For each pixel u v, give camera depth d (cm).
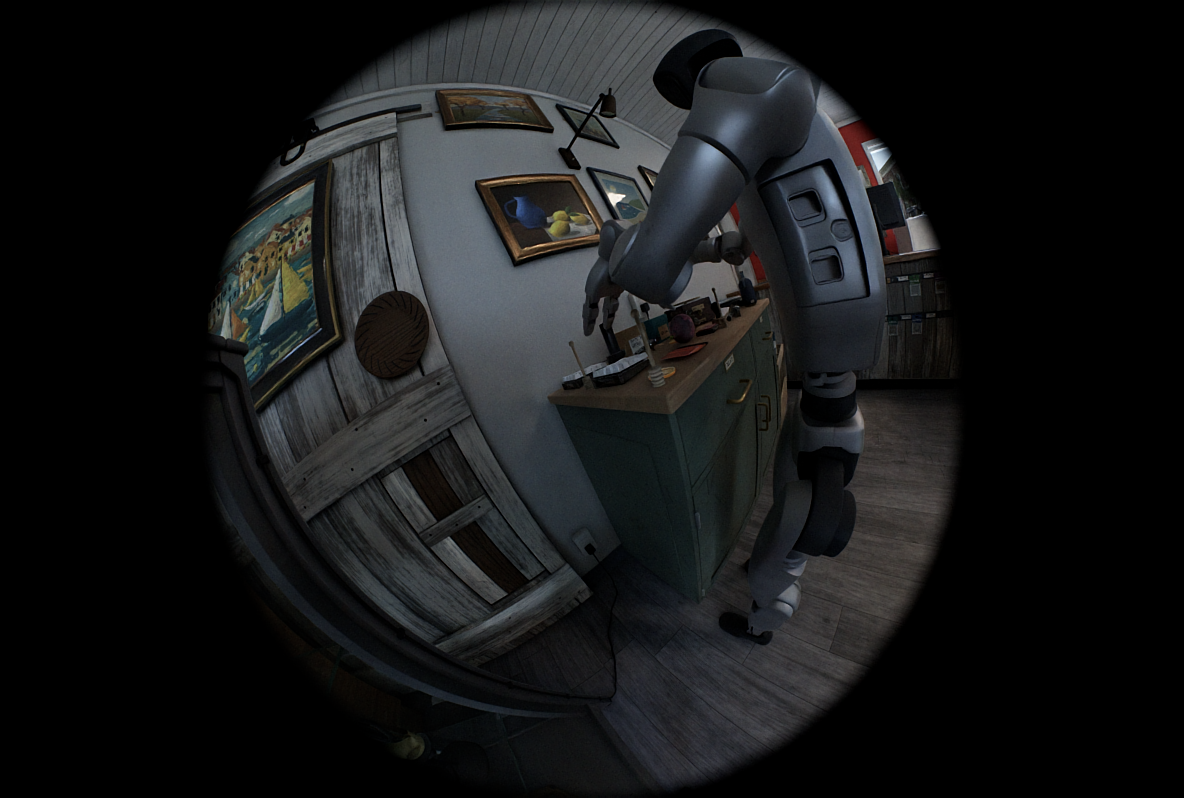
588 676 37.3
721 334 41.3
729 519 47.8
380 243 31.9
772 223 10.6
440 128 32.7
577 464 71.4
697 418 31.8
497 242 54.4
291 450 19.9
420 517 41.9
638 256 14.1
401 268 36.8
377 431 34.6
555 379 66.8
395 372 37.0
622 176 80.6
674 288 16.5
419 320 39.7
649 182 92.6
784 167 6.1
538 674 40.0
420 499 42.4
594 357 74.3
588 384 45.1
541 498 64.6
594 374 42.3
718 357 32.3
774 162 6.4
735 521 52.0
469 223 48.8
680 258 13.3
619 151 83.5
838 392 13.5
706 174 7.7
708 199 9.0
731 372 40.4
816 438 16.0
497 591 51.7
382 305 33.9
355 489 31.4
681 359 36.3
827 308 9.8
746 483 54.2
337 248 24.0
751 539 60.5
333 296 24.9
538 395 63.9
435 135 32.9
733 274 163.3
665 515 38.9
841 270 7.2
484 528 51.4
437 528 43.4
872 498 28.7
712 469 36.1
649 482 38.6
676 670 30.8
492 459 52.4
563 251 65.8
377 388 36.4
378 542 33.1
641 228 13.5
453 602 42.4
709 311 67.4
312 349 22.8
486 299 54.5
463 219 47.5
